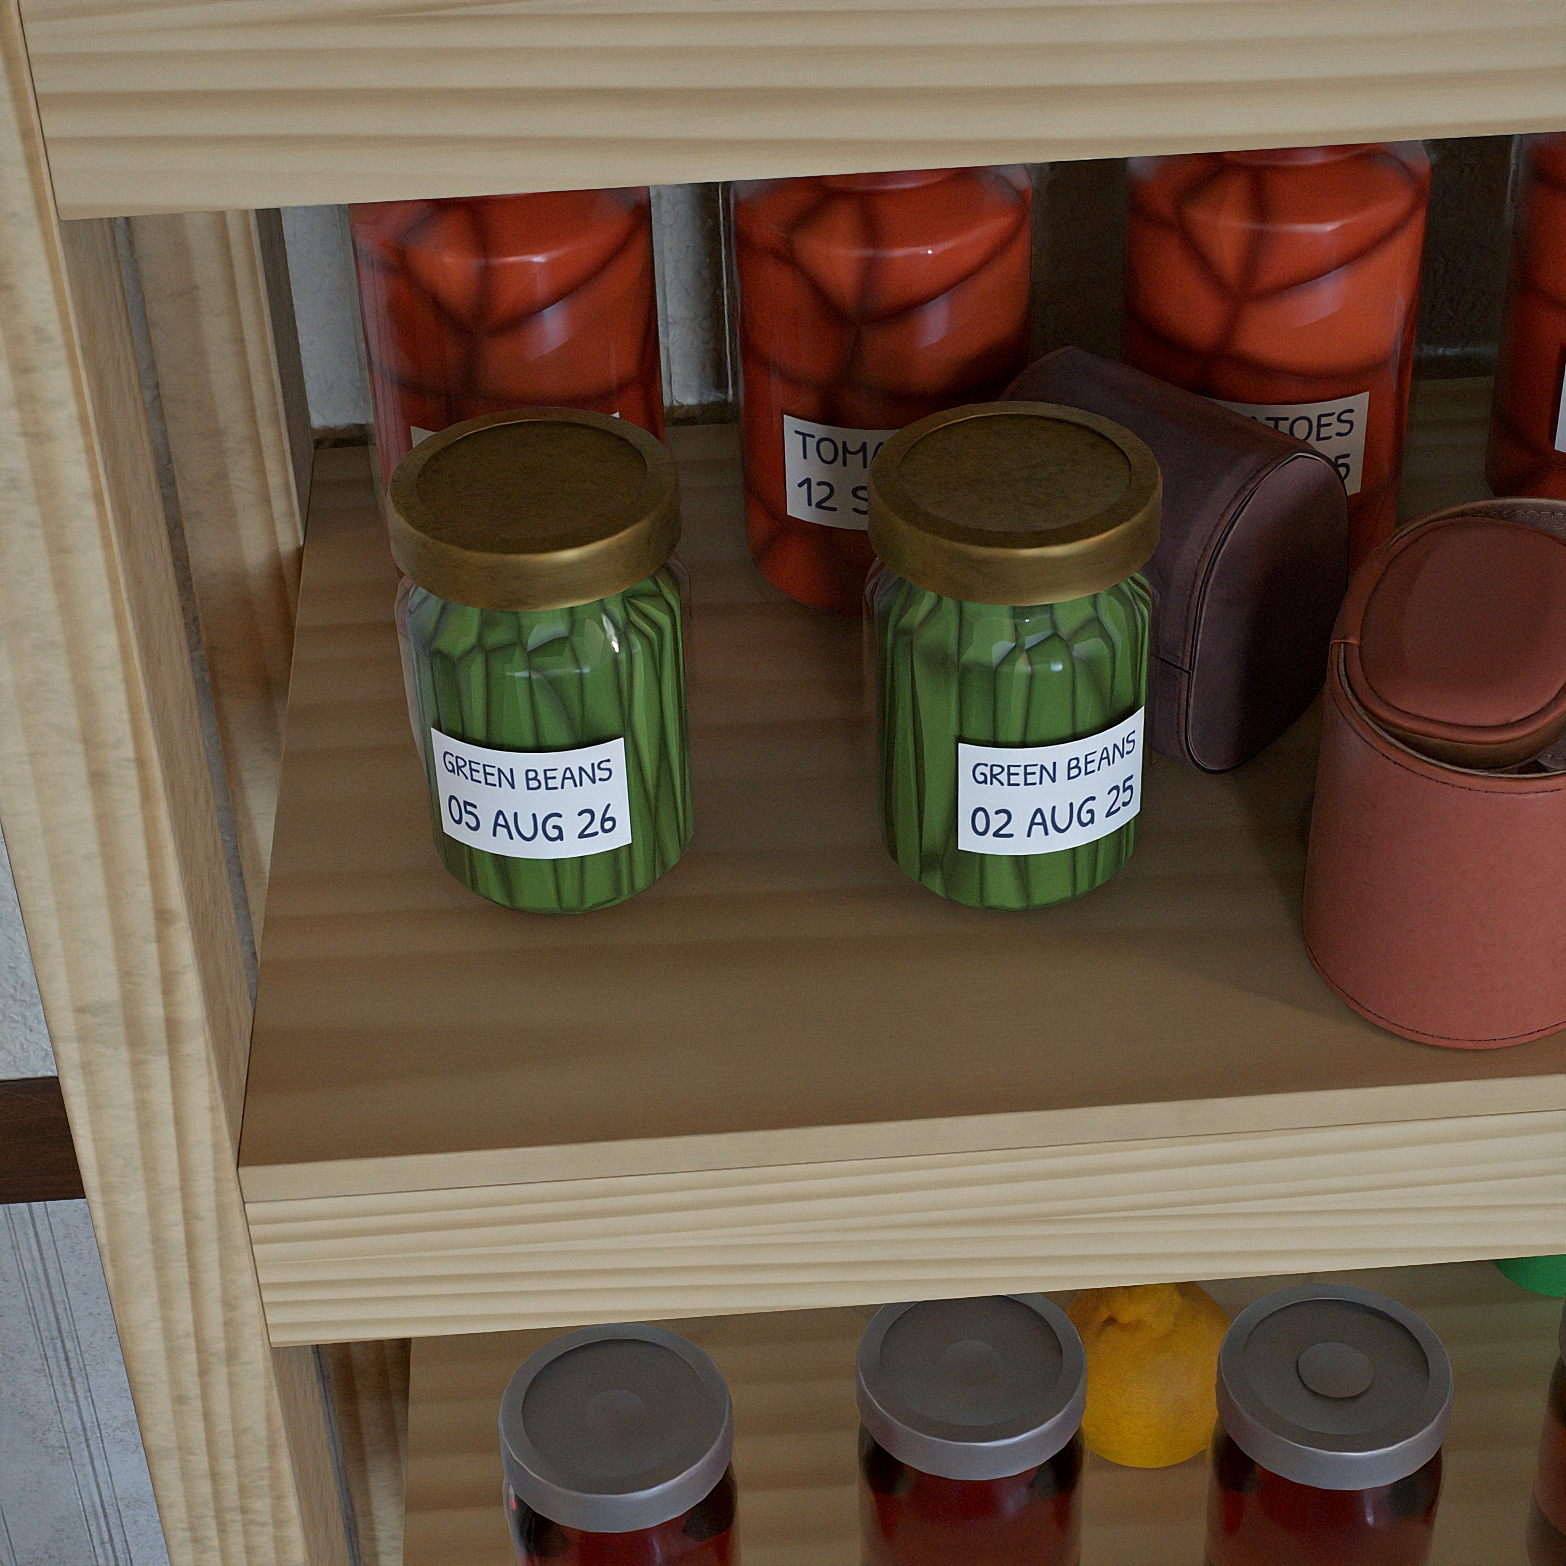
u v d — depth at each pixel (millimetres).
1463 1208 799
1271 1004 799
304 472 1013
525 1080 785
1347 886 777
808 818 870
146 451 699
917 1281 802
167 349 952
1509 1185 796
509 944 829
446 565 763
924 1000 805
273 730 1039
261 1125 775
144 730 681
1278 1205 794
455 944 830
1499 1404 1134
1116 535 757
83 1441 1349
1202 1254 803
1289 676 877
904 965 817
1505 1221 803
